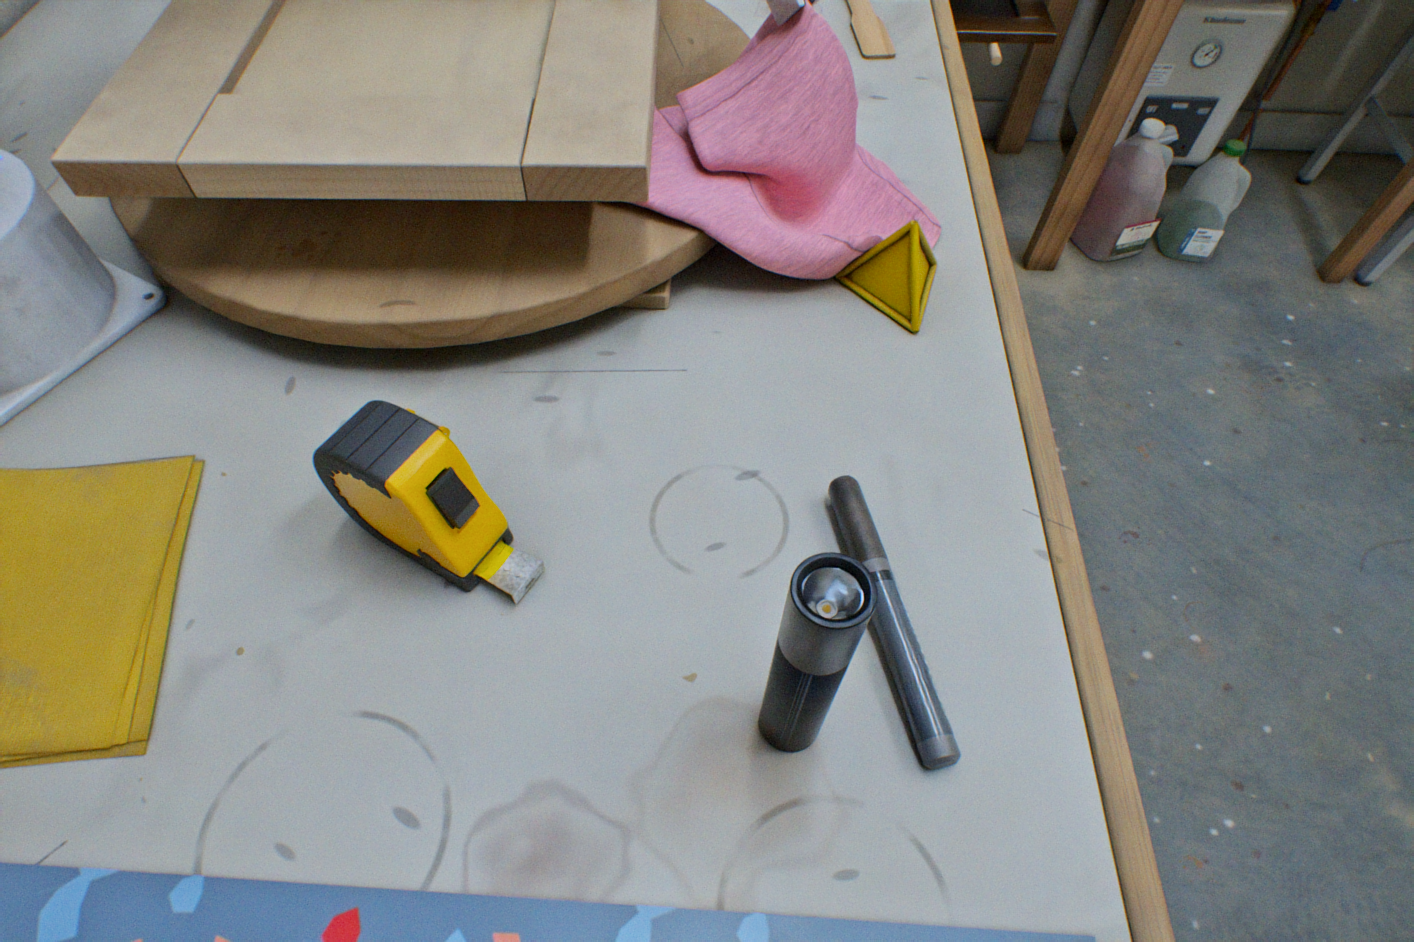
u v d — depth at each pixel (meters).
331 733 0.325
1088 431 1.540
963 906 0.291
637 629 0.351
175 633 0.349
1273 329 1.695
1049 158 2.029
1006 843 0.303
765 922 0.286
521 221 0.445
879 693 0.335
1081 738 0.325
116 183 0.368
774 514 0.384
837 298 0.468
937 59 0.615
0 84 0.590
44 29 0.634
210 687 0.335
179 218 0.445
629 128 0.375
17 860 0.298
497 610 0.355
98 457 0.401
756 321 0.457
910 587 0.363
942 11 0.656
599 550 0.373
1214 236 1.749
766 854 0.300
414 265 0.424
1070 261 1.812
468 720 0.328
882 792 0.313
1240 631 1.309
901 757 0.320
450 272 0.421
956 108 0.578
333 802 0.310
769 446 0.407
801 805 0.310
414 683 0.337
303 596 0.359
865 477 0.397
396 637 0.348
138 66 0.403
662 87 0.521
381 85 0.407
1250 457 1.507
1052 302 1.737
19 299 0.394
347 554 0.371
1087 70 1.849
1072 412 1.566
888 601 0.340
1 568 0.356
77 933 0.283
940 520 0.383
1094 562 1.380
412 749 0.321
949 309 0.463
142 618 0.348
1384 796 1.165
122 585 0.357
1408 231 1.653
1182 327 1.697
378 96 0.389
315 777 0.315
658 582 0.364
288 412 0.418
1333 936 1.065
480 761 0.319
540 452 0.404
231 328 0.452
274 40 0.431
